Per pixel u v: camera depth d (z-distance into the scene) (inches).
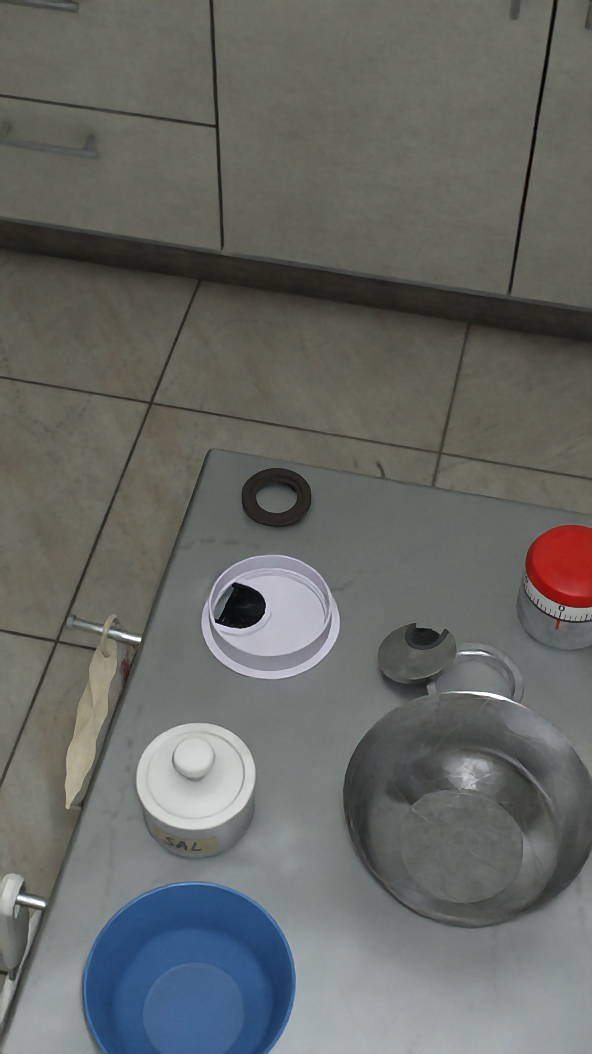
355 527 39.17
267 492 39.92
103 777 34.52
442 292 90.70
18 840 70.26
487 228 83.11
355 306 93.20
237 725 35.39
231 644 35.93
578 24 71.97
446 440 86.13
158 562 80.59
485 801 33.95
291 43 76.58
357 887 32.80
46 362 90.13
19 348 90.88
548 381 89.10
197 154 83.76
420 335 91.57
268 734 35.24
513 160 79.10
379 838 32.97
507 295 87.60
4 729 74.05
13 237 95.54
